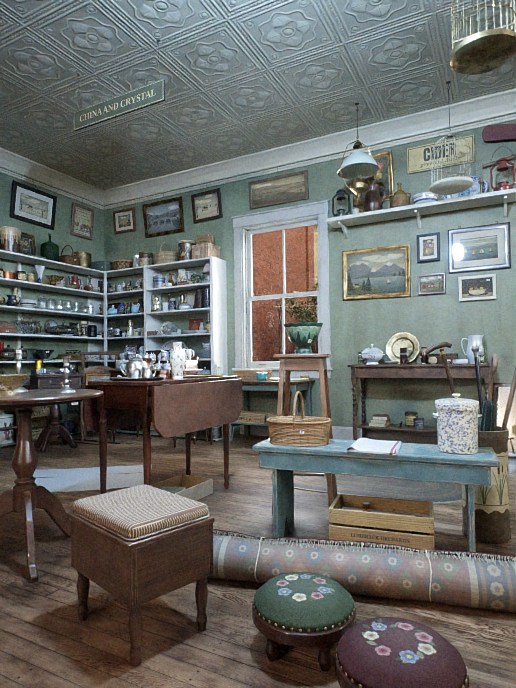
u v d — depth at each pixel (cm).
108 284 620.8
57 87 385.7
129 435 529.0
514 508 258.3
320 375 254.5
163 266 558.1
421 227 441.2
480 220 417.7
